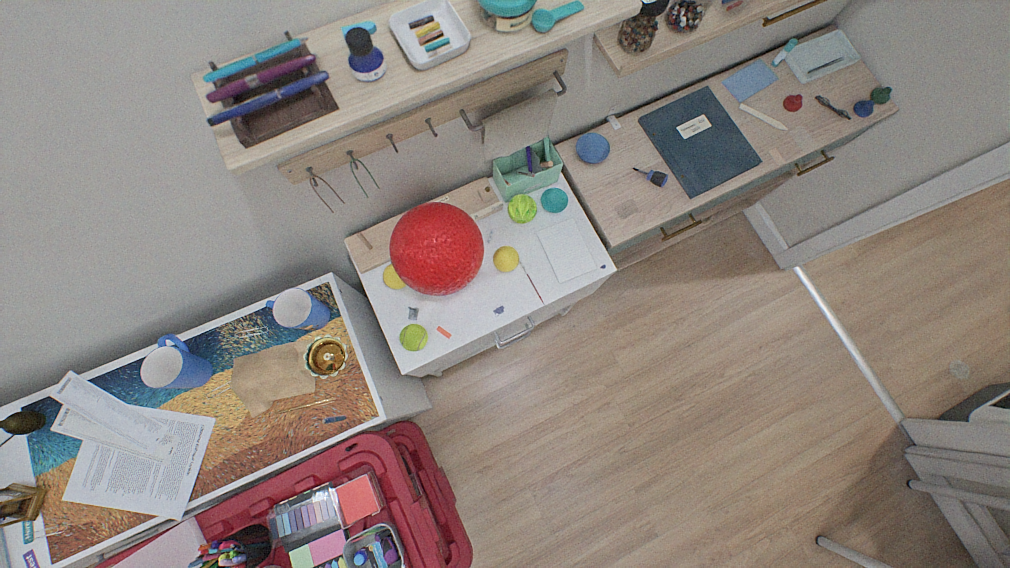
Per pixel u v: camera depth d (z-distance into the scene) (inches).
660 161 45.23
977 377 70.83
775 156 45.70
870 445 67.86
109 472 37.37
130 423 38.31
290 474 37.08
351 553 35.29
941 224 77.18
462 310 41.76
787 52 46.19
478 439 66.60
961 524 63.62
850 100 47.60
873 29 47.08
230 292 43.47
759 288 73.50
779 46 50.29
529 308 41.97
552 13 22.32
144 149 24.14
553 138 45.28
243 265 39.96
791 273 74.28
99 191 25.30
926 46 43.54
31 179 22.67
